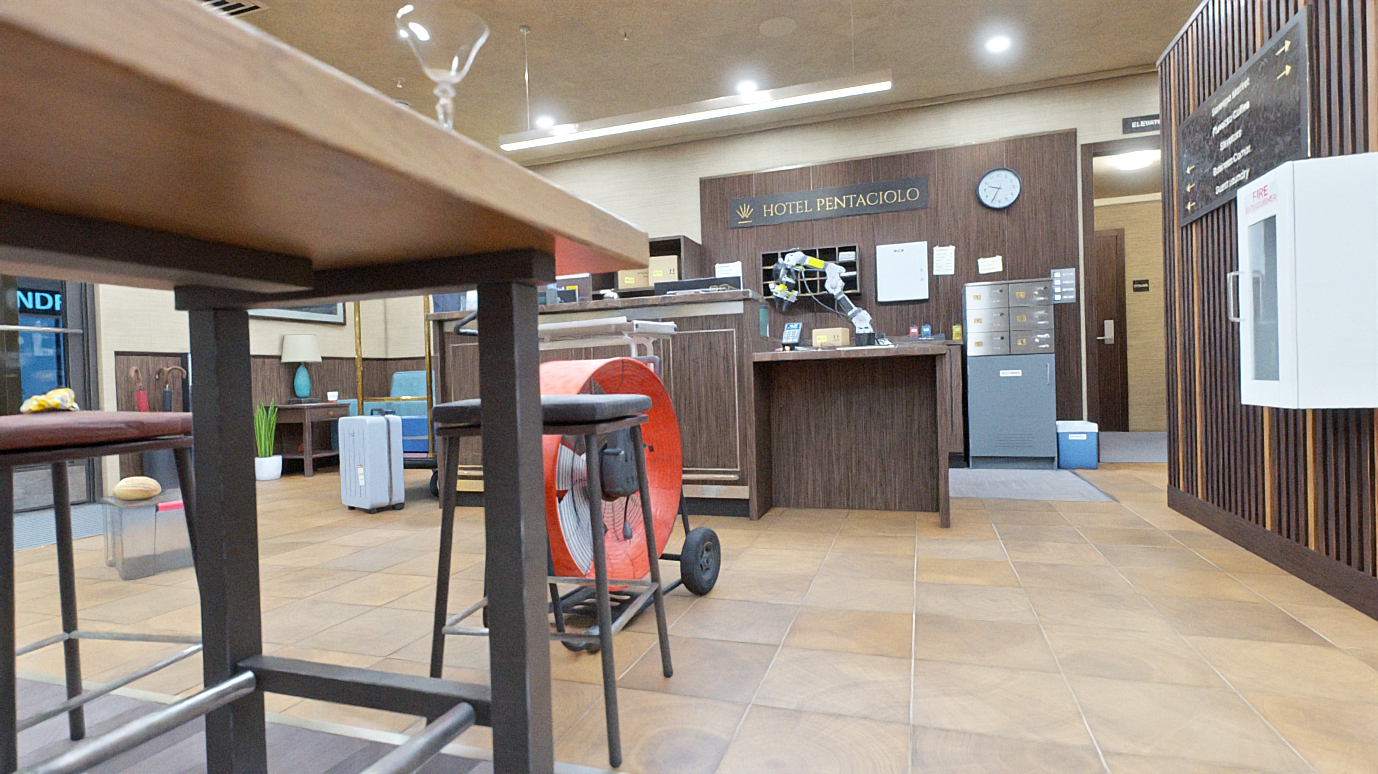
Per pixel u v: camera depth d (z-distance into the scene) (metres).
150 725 0.904
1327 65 1.921
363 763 1.247
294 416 5.466
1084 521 3.017
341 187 0.587
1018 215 4.958
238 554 1.084
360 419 3.730
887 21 3.994
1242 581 2.123
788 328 3.377
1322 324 1.749
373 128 0.527
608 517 2.070
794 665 1.611
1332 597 1.955
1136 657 1.595
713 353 3.336
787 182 5.496
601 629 1.221
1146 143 4.700
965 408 5.032
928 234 5.159
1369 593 1.793
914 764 1.188
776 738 1.288
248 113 0.431
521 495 0.887
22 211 0.608
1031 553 2.522
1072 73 4.780
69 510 1.324
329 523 3.521
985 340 4.649
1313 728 1.264
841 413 3.452
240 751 1.079
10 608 0.964
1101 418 7.106
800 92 3.394
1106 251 7.056
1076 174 4.832
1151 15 4.021
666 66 4.477
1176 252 3.067
